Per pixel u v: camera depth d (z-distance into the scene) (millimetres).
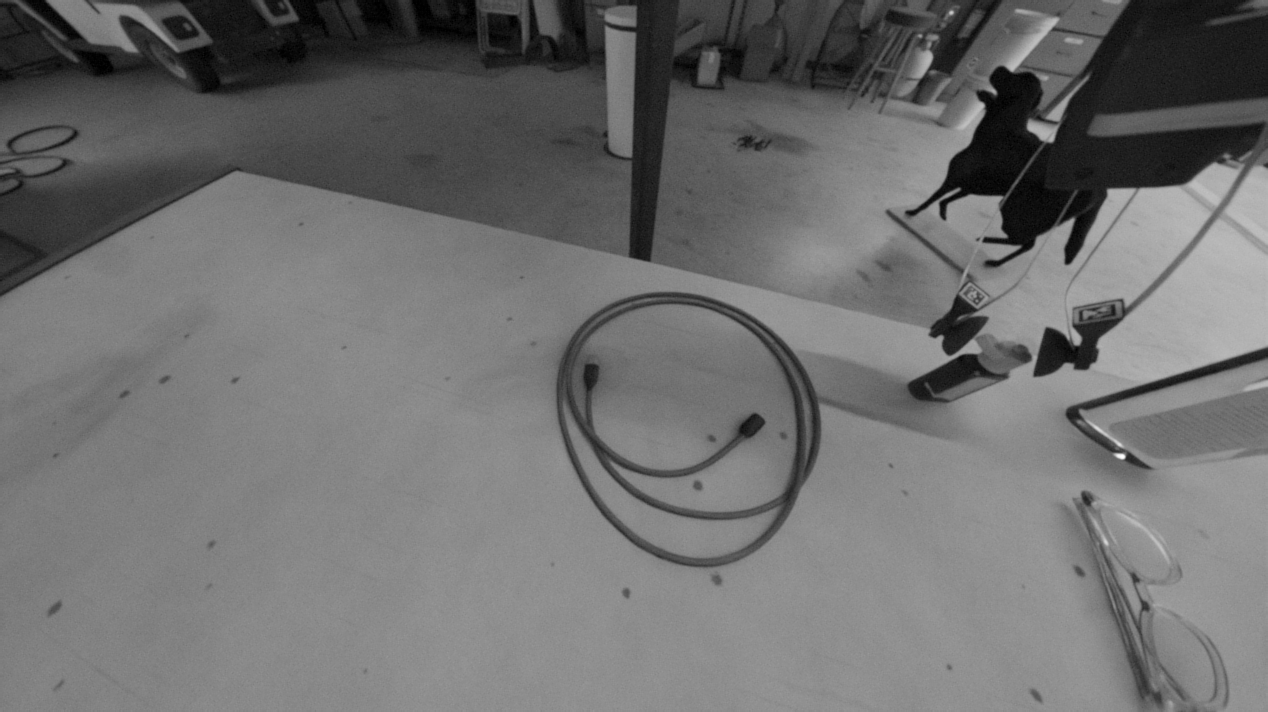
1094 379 306
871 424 269
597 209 1756
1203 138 125
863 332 327
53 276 326
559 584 199
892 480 243
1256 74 84
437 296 330
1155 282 162
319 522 211
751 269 1527
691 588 200
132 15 2058
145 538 200
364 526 211
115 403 250
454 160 2006
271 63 2992
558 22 3453
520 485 230
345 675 171
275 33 2609
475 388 272
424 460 237
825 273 1535
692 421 264
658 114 381
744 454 250
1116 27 129
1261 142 120
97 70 2688
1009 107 1326
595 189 1872
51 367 265
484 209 1715
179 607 182
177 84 2640
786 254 1604
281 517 211
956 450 259
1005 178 1384
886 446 259
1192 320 1479
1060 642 191
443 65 3036
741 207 1830
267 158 1951
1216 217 135
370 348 291
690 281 358
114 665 166
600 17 3242
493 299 331
